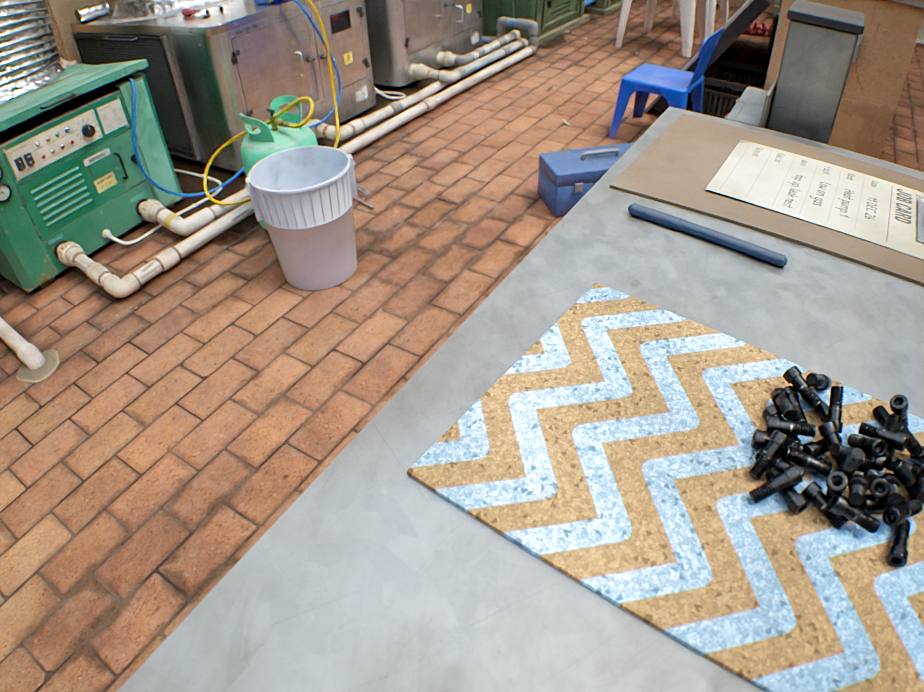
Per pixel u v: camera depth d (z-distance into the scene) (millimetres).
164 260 1965
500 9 3840
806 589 255
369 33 3130
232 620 259
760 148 608
